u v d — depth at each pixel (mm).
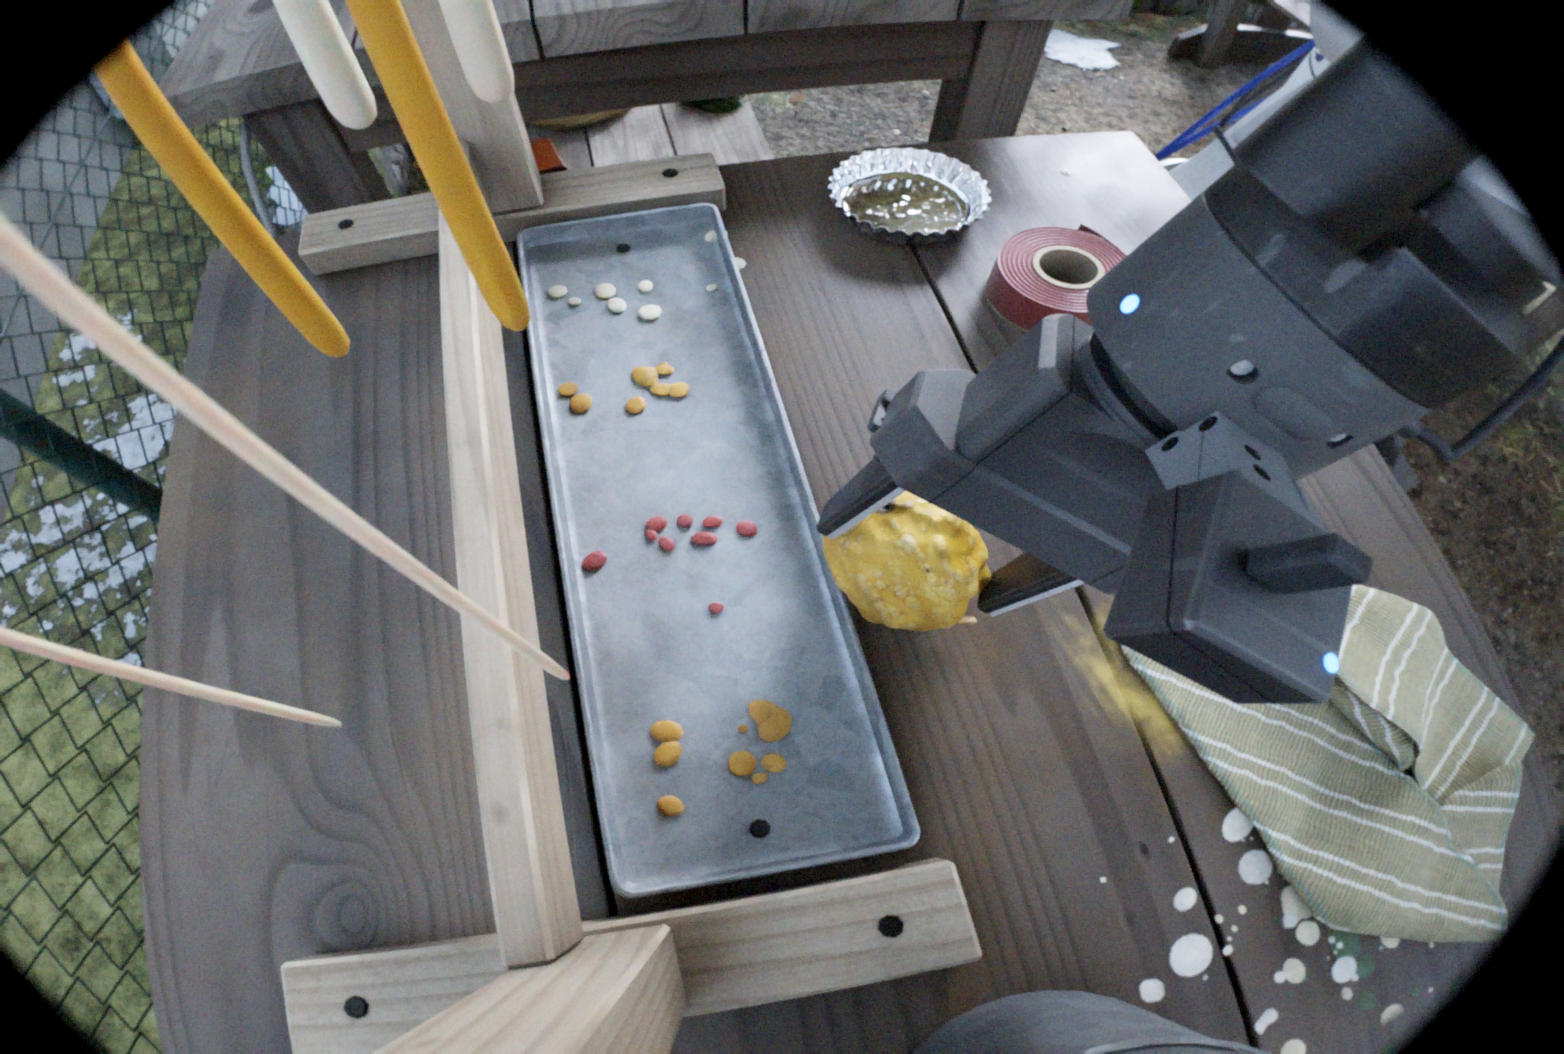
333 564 360
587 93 507
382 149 1337
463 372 306
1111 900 291
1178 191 476
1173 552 143
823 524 296
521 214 435
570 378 403
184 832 304
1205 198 170
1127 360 181
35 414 554
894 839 298
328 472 383
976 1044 236
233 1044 265
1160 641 140
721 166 485
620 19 422
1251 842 299
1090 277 416
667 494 371
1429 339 138
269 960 281
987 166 484
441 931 288
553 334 416
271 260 174
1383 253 131
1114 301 185
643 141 1276
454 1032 140
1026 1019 241
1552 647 1049
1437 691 320
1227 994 272
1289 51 1733
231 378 413
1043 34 504
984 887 294
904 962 262
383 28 123
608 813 297
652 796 308
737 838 301
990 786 312
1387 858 279
